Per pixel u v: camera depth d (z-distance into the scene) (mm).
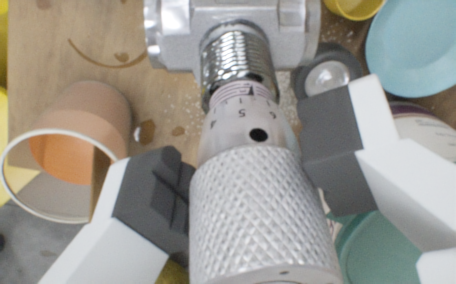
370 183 58
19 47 321
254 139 76
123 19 315
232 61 91
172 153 80
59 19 311
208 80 92
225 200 63
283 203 62
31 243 1721
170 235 76
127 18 315
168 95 358
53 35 318
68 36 319
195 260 62
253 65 91
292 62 116
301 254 56
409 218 52
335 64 310
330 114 61
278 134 75
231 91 88
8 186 280
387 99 381
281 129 77
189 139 389
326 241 62
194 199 71
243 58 92
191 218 70
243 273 55
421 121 341
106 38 323
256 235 58
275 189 63
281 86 363
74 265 66
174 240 77
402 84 356
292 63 117
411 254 319
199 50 111
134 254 75
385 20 327
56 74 337
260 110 79
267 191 63
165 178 77
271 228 58
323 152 57
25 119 360
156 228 74
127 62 336
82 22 314
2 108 528
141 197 71
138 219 71
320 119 61
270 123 77
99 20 314
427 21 333
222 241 59
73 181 331
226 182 66
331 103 62
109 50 329
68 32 317
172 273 581
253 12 102
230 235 59
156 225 73
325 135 59
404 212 52
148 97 358
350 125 57
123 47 328
